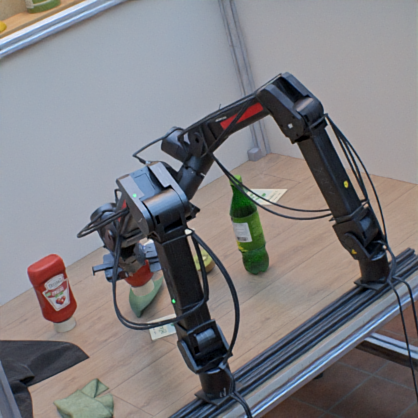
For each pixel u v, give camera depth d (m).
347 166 3.001
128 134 2.951
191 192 2.541
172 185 2.077
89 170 2.895
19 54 2.715
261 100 2.346
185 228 2.073
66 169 2.852
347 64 2.828
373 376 3.413
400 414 3.216
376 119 2.837
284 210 2.882
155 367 2.377
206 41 3.057
